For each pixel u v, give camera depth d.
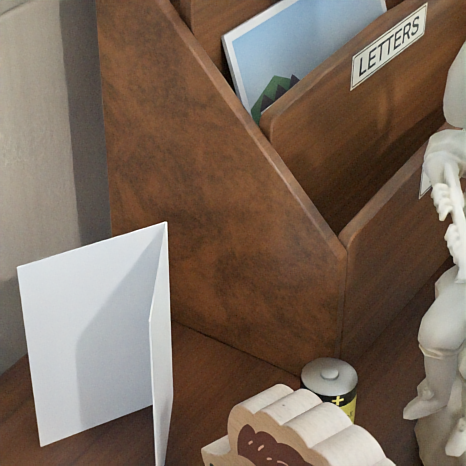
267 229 0.520
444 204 0.414
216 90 0.497
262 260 0.532
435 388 0.478
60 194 0.597
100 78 0.596
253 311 0.553
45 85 0.557
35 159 0.569
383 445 0.517
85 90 0.588
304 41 0.571
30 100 0.551
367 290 0.545
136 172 0.554
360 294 0.538
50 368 0.493
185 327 0.590
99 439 0.521
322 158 0.555
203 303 0.573
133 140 0.544
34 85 0.550
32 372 0.489
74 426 0.519
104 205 0.638
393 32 0.578
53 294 0.473
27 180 0.569
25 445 0.517
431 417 0.492
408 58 0.608
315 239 0.505
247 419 0.414
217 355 0.571
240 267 0.543
